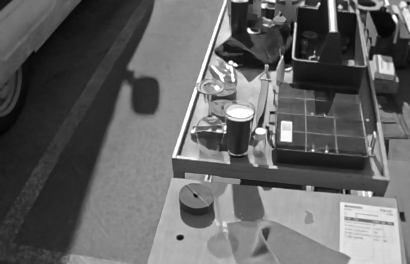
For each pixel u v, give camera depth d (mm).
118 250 2145
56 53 3500
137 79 3213
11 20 2468
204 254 1150
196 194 1274
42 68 3342
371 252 1136
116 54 3469
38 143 2717
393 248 1143
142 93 3087
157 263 1130
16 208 2334
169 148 2678
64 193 2416
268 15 2089
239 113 1345
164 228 1212
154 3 4137
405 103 2993
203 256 1145
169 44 3572
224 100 1587
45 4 2824
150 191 2428
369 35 3387
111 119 2882
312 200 1280
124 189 2439
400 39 3159
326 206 1263
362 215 1228
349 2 2229
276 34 1854
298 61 1603
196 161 1381
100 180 2488
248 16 2049
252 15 2056
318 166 1381
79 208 2339
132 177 2505
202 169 1396
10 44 2497
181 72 3273
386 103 2993
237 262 1129
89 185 2460
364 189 1343
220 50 1859
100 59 3420
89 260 2100
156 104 2994
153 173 2527
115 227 2248
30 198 2387
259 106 1598
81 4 4158
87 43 3606
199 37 3651
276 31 1861
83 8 4092
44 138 2751
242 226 1213
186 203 1241
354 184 1337
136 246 2163
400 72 3276
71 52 3506
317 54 1854
